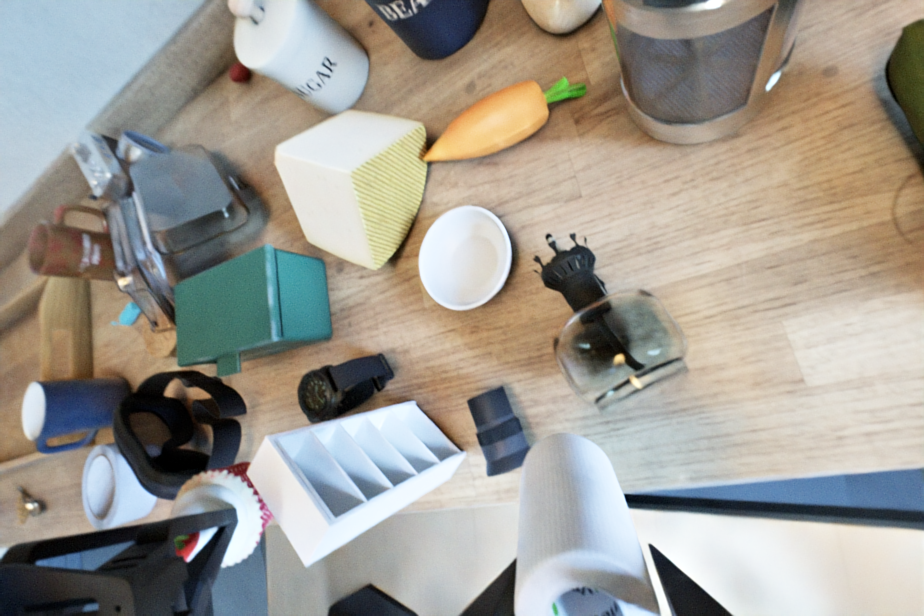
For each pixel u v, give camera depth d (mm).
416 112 398
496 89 358
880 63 239
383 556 561
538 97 305
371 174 320
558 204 324
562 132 327
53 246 565
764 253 258
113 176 515
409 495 288
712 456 262
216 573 228
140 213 477
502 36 360
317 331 408
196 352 416
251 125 524
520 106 305
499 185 350
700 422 267
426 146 364
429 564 526
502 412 300
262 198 502
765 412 251
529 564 125
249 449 477
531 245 332
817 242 246
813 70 253
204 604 213
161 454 485
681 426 272
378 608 547
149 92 571
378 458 302
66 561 2448
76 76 544
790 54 234
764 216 259
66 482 693
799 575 355
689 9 166
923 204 225
